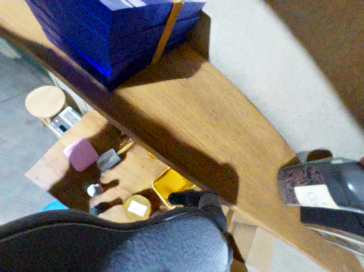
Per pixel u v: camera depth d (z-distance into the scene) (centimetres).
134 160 57.3
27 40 13.5
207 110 23.5
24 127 98.8
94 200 45.2
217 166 20.3
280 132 34.5
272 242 47.9
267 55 22.9
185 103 21.7
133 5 8.9
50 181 39.9
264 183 24.2
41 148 101.2
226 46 25.7
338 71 18.5
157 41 16.9
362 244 21.2
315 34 16.9
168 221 5.2
